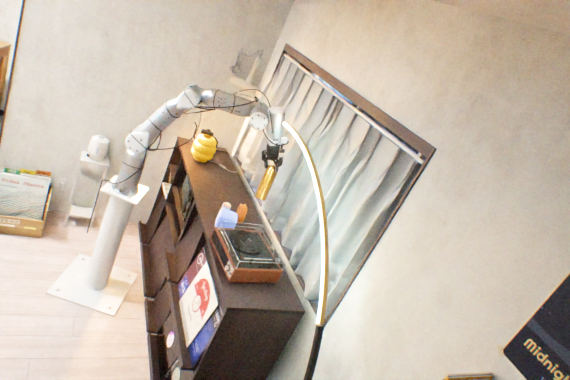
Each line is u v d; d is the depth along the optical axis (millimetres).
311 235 2198
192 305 2177
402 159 1777
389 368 1571
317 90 2486
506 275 1256
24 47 2607
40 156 2986
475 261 1354
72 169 3114
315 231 2194
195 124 3187
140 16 2735
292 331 2056
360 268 1812
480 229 1362
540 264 1178
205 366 1969
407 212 1653
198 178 2769
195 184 2677
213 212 2464
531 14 1220
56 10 2562
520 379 1162
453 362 1348
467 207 1421
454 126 1539
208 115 3254
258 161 2983
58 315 2448
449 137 1549
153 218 3434
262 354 2072
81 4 2590
